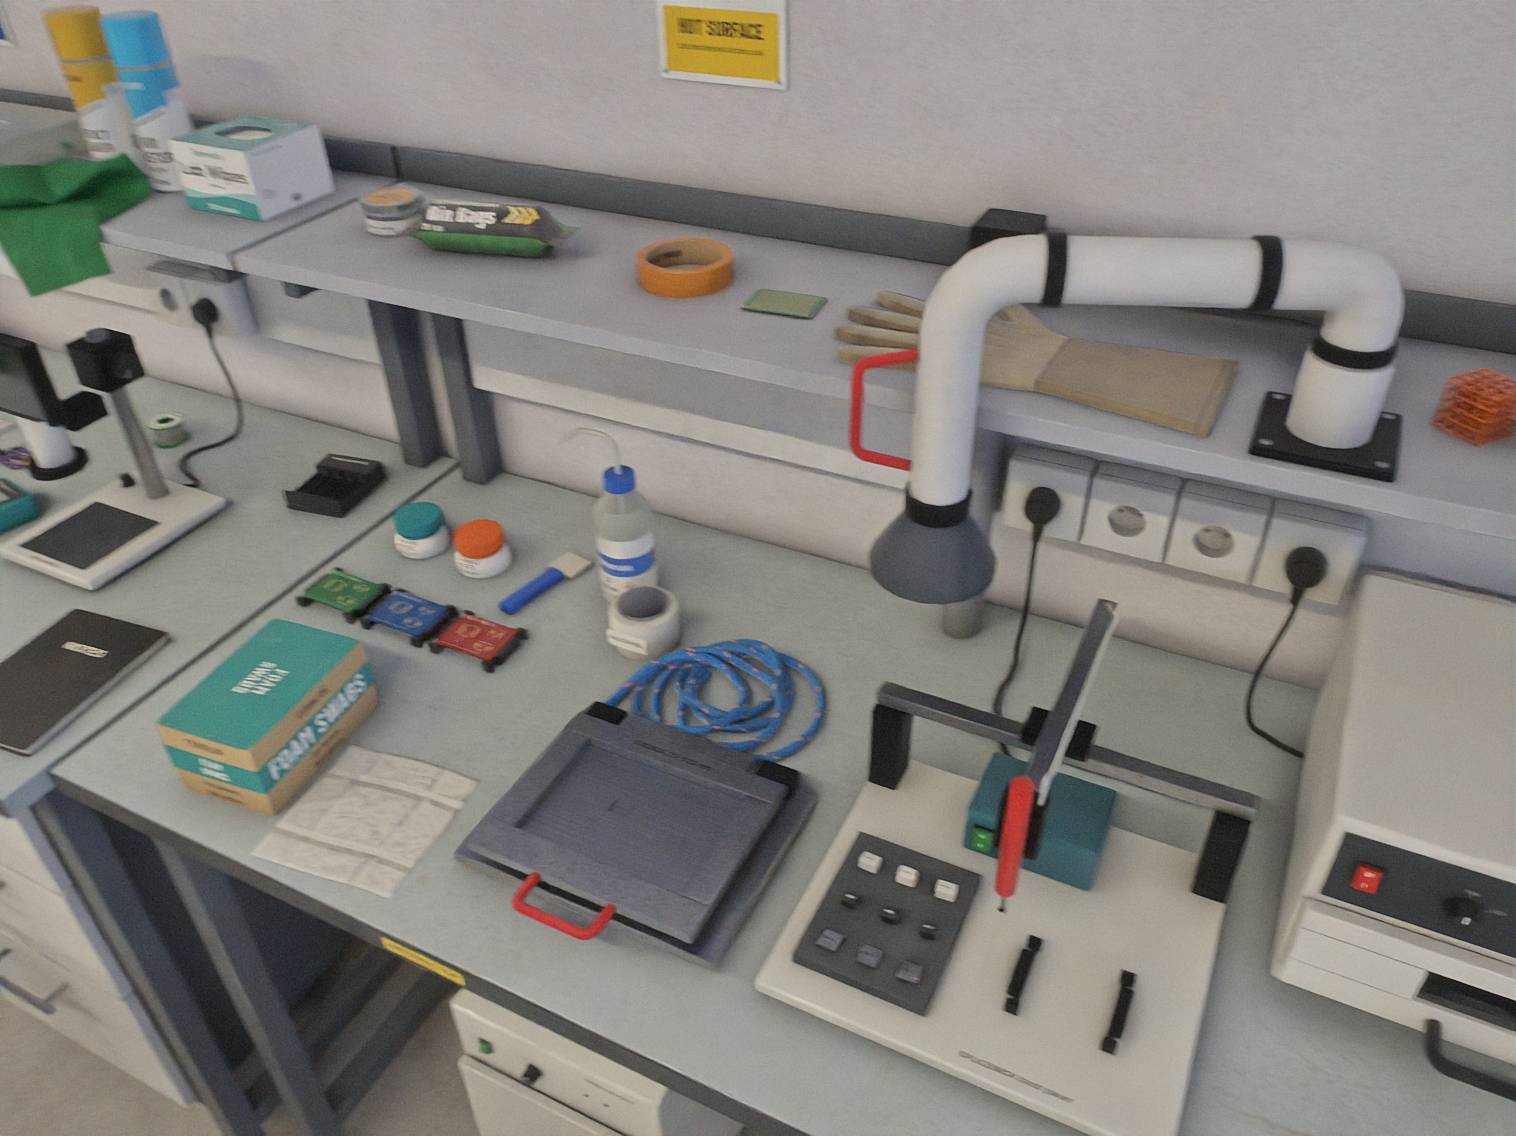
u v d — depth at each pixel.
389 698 1.290
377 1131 1.809
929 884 1.025
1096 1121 0.860
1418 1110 0.884
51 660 1.339
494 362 1.527
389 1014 1.841
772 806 1.088
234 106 1.546
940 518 0.935
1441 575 1.102
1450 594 1.061
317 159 1.386
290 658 1.204
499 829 1.072
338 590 1.434
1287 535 1.106
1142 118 1.041
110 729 1.260
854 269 1.179
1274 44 0.964
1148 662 1.310
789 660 1.312
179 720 1.131
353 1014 1.876
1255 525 1.116
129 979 1.530
